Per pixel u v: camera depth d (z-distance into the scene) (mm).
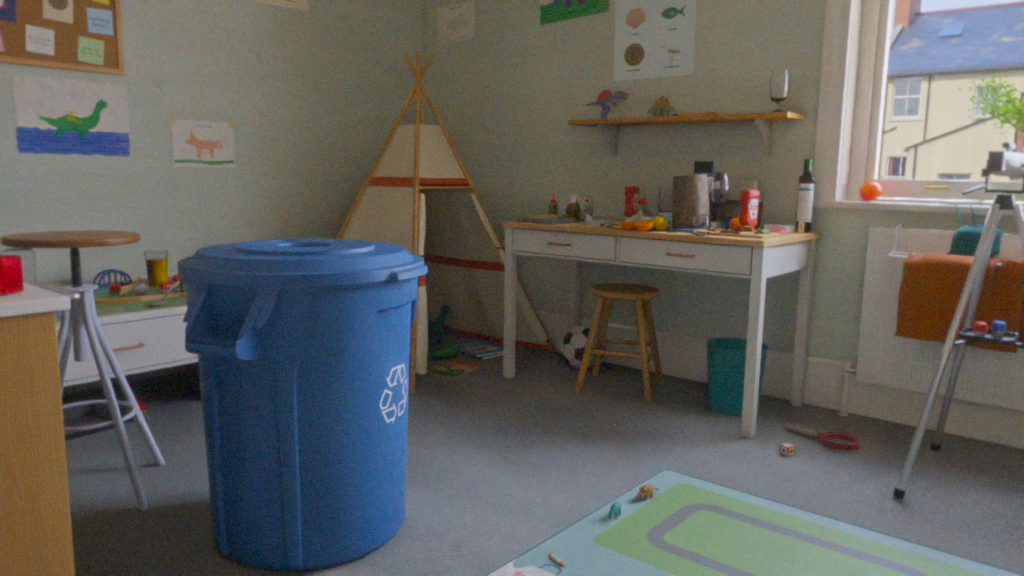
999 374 2595
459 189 3767
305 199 3855
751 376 2656
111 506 2055
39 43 2855
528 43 3873
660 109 3300
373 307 1689
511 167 4031
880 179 2988
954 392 2691
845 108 2924
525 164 3967
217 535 1759
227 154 3499
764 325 3210
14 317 1175
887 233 2781
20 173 2864
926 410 2185
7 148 2822
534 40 3846
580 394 3182
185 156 3347
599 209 3694
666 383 3375
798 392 3063
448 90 4275
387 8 4129
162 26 3211
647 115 3470
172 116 3285
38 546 1238
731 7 3162
